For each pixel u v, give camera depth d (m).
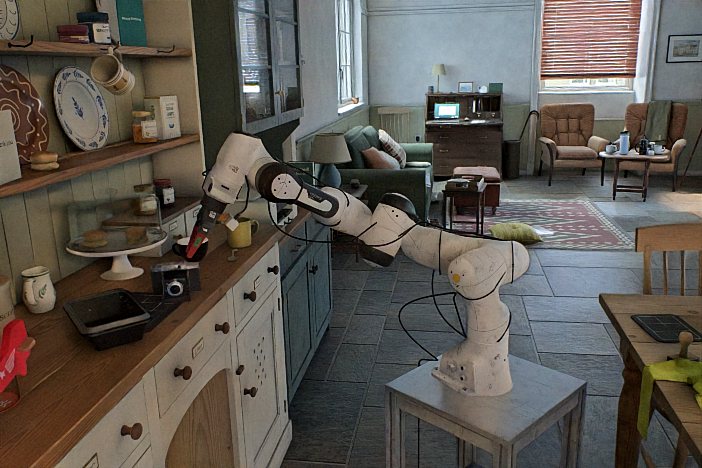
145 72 2.197
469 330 1.629
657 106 7.423
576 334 3.435
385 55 8.190
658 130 7.401
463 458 2.026
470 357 1.633
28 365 1.246
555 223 5.773
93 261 1.913
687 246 2.064
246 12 2.362
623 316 1.761
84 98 1.833
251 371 2.051
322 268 3.254
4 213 1.528
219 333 1.735
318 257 3.150
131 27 1.814
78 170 1.512
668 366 1.453
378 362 3.168
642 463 2.325
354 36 7.647
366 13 7.965
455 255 1.654
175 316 1.476
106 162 1.634
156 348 1.314
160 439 1.391
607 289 4.097
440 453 2.415
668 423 2.575
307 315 2.929
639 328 1.680
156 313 1.491
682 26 7.562
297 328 2.740
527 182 7.805
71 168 1.486
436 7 7.927
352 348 3.333
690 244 2.062
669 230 2.056
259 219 2.473
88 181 1.878
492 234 5.255
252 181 1.567
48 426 1.029
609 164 8.430
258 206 2.459
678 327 1.674
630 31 7.906
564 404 1.611
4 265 1.531
